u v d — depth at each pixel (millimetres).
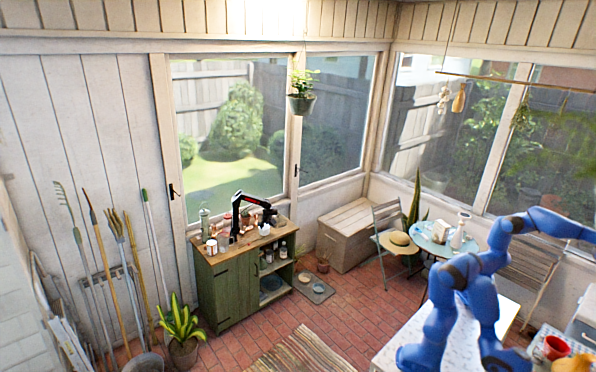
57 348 1899
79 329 2312
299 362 2548
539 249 2771
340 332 2823
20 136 1753
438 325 1435
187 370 2459
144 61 2007
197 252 2608
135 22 1851
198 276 2746
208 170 5871
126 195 2229
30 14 1559
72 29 1678
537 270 2744
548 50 2396
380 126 3758
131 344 2640
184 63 5786
